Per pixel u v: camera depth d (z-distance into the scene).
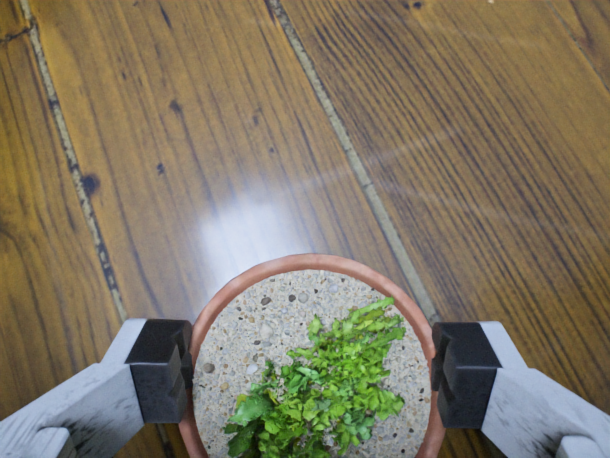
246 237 0.137
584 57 0.145
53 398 0.081
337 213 0.137
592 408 0.076
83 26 0.157
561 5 0.150
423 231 0.135
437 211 0.136
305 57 0.150
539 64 0.146
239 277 0.112
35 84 0.152
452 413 0.094
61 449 0.071
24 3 0.161
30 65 0.154
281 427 0.091
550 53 0.146
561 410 0.076
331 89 0.147
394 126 0.143
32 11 0.160
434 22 0.151
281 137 0.144
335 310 0.110
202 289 0.134
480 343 0.094
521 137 0.140
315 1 0.155
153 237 0.138
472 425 0.095
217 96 0.148
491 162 0.139
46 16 0.159
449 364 0.092
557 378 0.123
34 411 0.078
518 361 0.089
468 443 0.121
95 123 0.148
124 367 0.089
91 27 0.157
